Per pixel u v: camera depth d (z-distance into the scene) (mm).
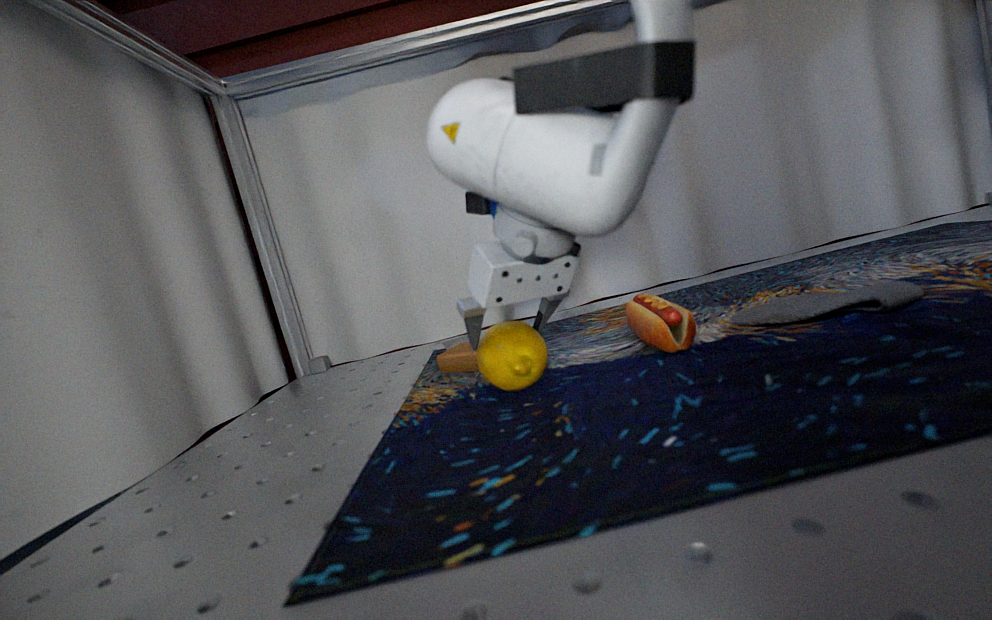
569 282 448
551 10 791
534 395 443
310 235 869
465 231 888
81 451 435
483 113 262
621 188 243
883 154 874
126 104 606
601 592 188
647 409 349
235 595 244
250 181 803
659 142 247
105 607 263
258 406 689
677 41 211
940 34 867
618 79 221
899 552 172
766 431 277
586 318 747
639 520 225
